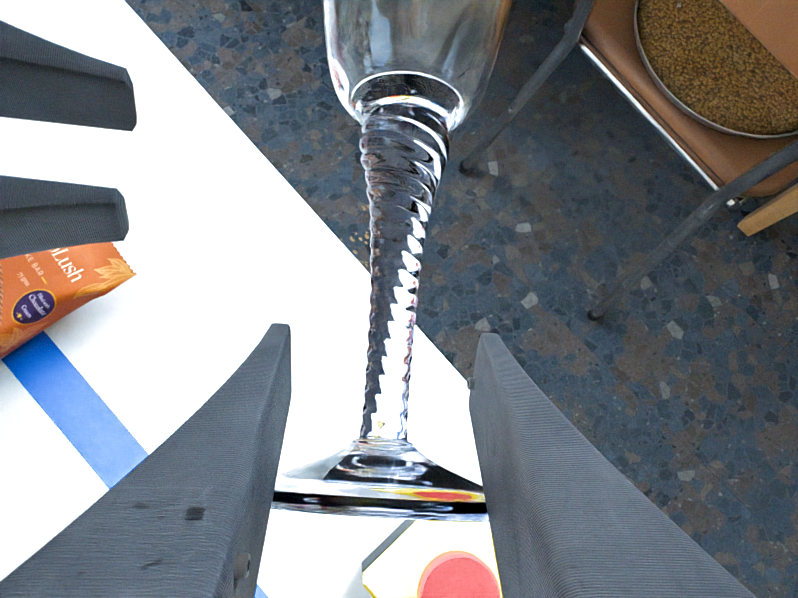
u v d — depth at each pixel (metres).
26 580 0.064
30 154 0.407
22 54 0.120
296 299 0.402
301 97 1.274
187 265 0.400
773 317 1.262
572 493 0.082
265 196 0.416
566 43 0.854
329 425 0.385
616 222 1.278
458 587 0.297
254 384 0.099
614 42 0.830
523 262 1.238
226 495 0.077
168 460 0.082
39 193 0.114
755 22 0.594
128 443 0.372
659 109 0.826
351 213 1.227
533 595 0.078
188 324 0.391
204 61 1.272
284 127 1.255
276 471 0.107
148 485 0.077
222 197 0.413
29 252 0.128
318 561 0.367
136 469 0.080
